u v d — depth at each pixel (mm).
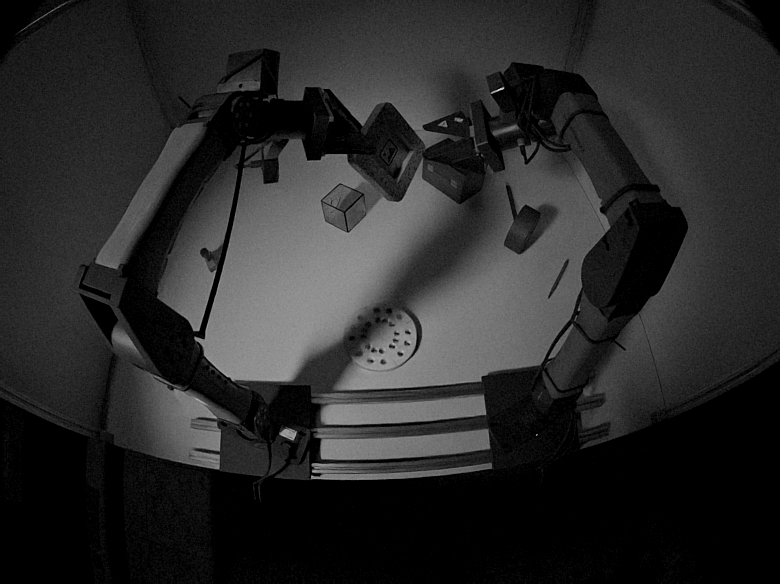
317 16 734
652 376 635
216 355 688
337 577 956
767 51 158
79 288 202
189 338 293
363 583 945
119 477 1080
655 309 660
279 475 535
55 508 733
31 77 274
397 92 984
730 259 405
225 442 562
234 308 752
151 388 635
